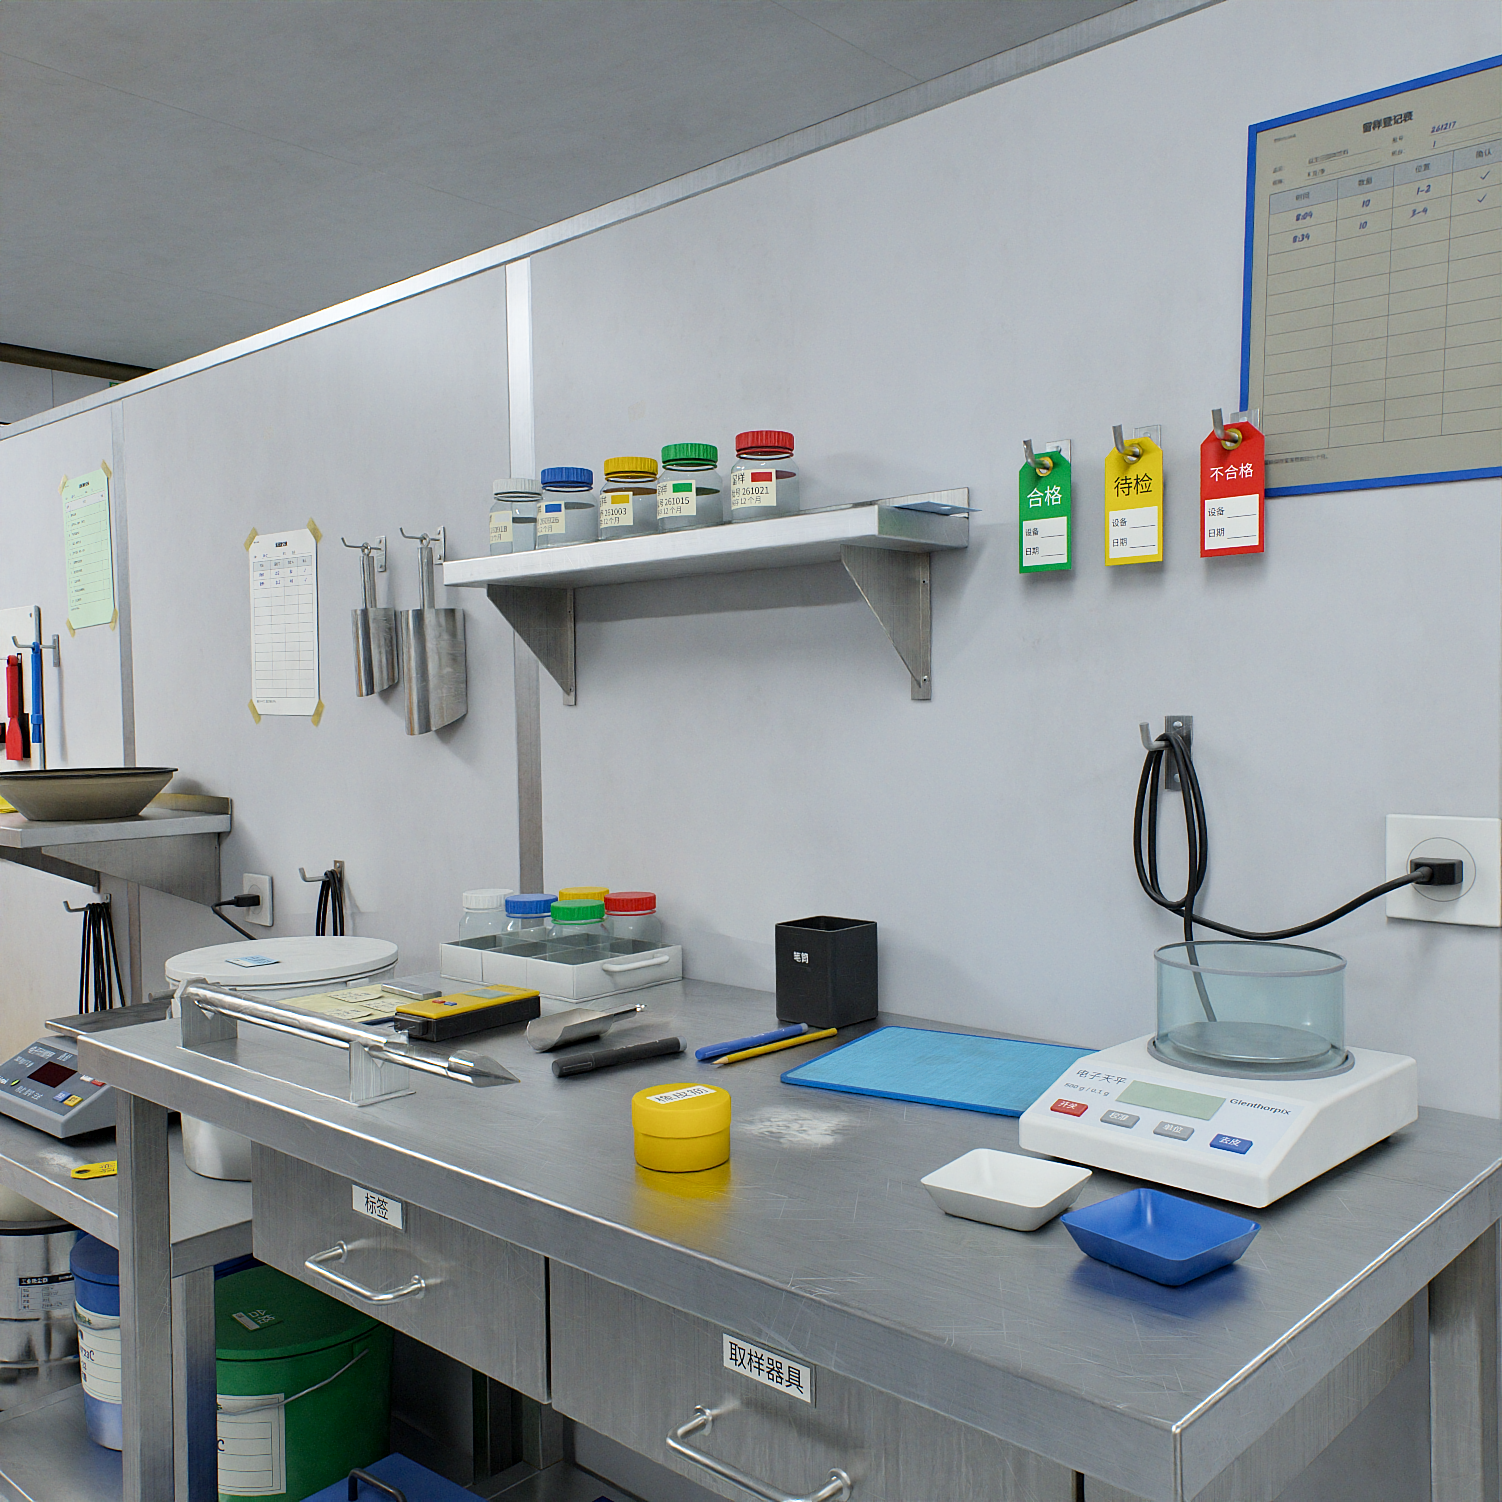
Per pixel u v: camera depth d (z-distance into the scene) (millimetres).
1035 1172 942
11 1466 2007
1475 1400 1062
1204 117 1235
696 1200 938
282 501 2310
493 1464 1910
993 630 1397
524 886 1917
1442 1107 1132
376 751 2152
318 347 2218
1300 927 1154
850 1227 886
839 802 1539
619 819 1783
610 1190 960
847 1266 825
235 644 2434
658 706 1727
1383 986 1159
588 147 3114
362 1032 1199
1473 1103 1117
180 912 2609
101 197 3395
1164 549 1273
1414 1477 1159
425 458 2037
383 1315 1139
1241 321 1218
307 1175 1212
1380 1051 1162
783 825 1595
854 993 1437
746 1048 1348
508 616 1760
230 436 2417
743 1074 1253
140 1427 1448
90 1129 1929
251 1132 1214
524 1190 964
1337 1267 818
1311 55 1172
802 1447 837
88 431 2795
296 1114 1163
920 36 2625
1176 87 1251
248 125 2986
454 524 1996
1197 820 1239
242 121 2966
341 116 2943
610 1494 1771
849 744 1526
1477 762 1105
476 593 1967
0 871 3192
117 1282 2005
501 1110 1154
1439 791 1124
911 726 1469
